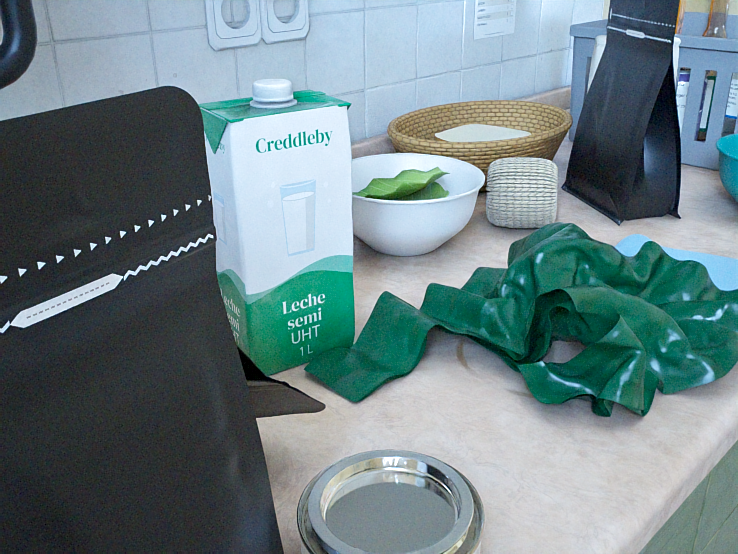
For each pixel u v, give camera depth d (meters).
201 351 0.282
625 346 0.477
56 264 0.223
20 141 0.206
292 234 0.510
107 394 0.251
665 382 0.520
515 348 0.567
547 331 0.518
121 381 0.255
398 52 1.012
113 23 0.722
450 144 0.851
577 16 1.301
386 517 0.343
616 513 0.413
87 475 0.245
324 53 0.921
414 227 0.690
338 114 0.498
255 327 0.521
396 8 0.985
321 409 0.438
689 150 1.003
